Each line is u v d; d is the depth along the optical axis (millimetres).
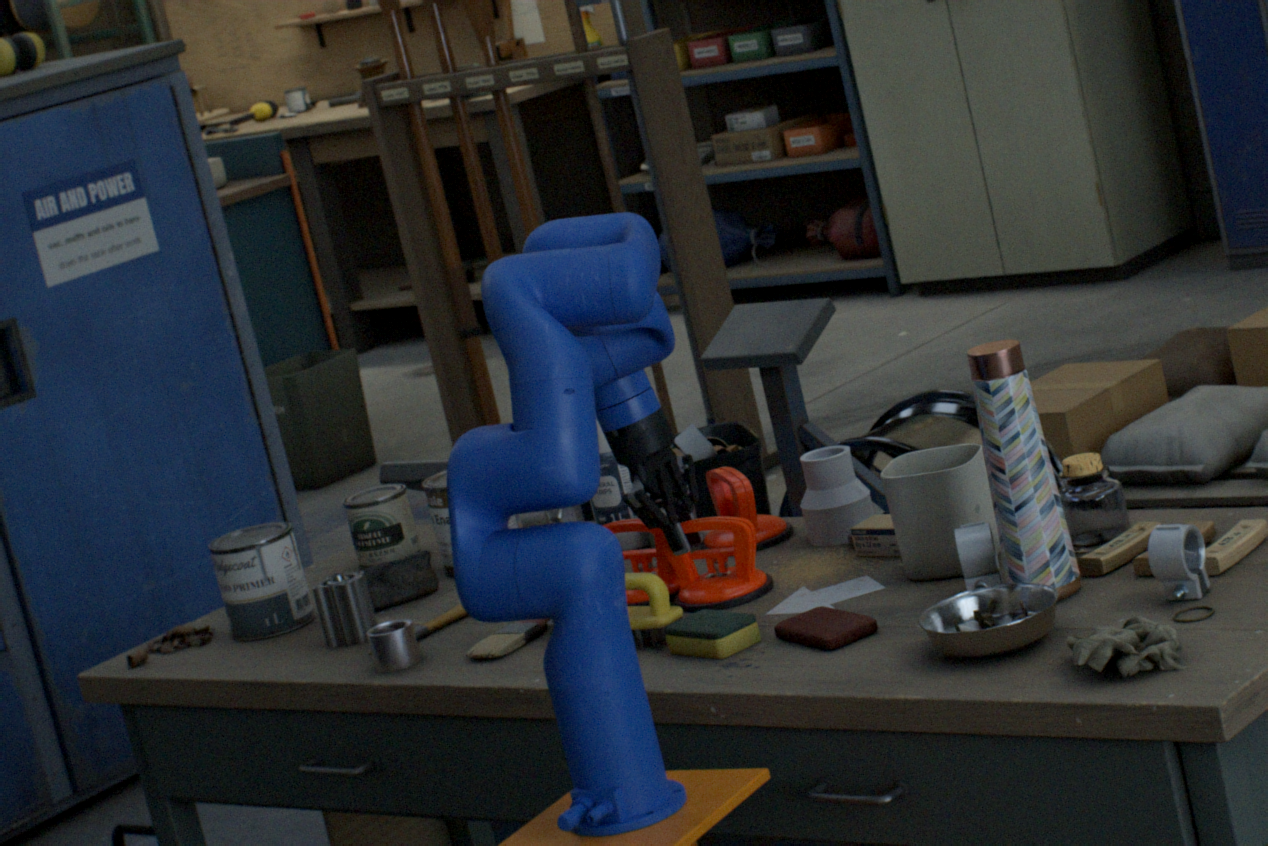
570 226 3104
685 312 7547
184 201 6194
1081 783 2874
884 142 9427
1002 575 3311
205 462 6191
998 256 9288
